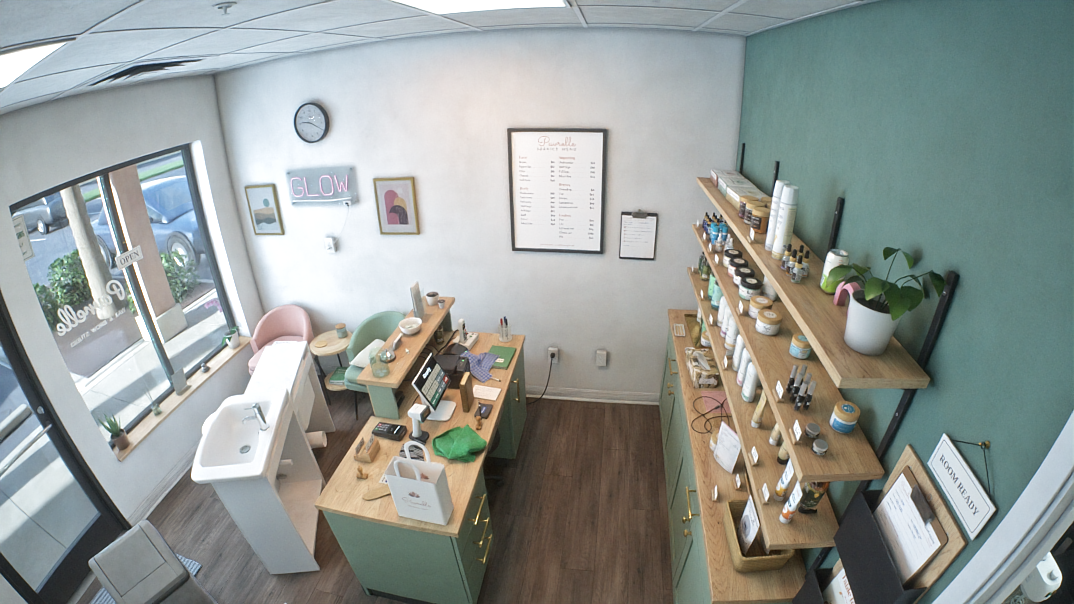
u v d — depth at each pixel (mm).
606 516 2555
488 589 2123
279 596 1955
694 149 2637
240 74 2708
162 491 2418
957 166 756
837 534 1041
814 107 1494
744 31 2112
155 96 2240
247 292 3399
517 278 3173
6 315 1379
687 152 2651
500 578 2185
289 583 2036
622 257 2999
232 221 3163
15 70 695
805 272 1300
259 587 1980
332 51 2597
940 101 788
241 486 1775
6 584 1054
